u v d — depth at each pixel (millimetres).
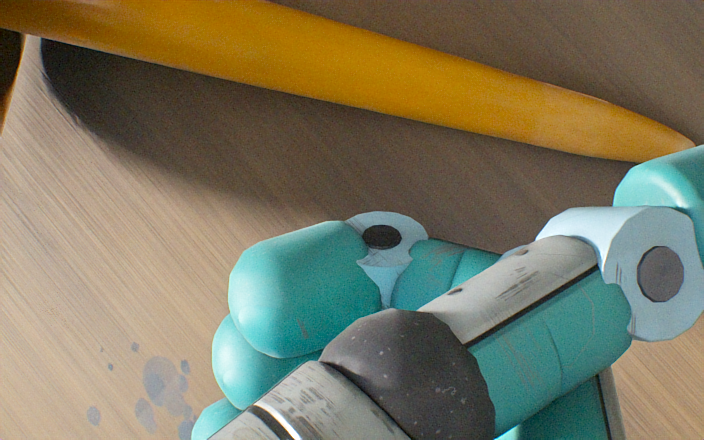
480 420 179
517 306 186
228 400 253
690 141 332
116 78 370
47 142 373
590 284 189
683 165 201
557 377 187
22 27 303
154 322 362
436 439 176
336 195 355
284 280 226
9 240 373
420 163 351
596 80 343
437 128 351
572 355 187
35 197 372
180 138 365
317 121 358
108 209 367
